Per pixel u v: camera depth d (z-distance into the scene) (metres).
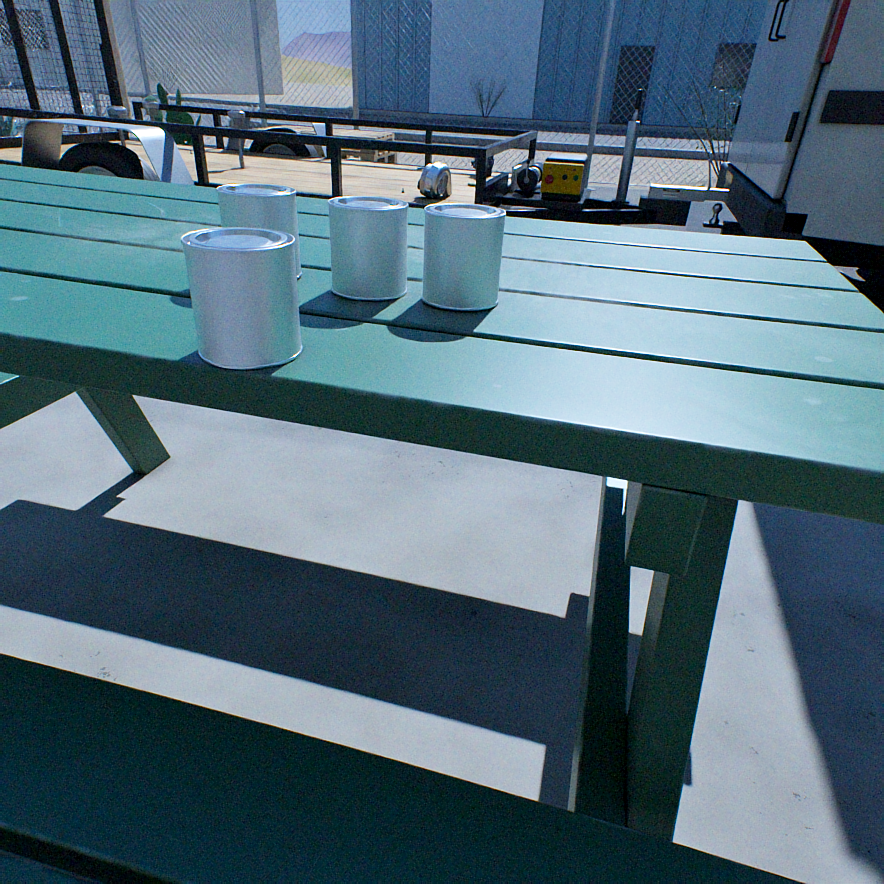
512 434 0.416
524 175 3.486
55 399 1.288
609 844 0.468
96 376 0.486
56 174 1.182
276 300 0.441
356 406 0.438
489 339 0.545
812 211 2.514
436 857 0.454
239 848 0.455
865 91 2.306
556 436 0.408
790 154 2.543
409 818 0.477
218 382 0.459
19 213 0.870
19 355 0.497
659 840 0.472
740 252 0.869
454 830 0.471
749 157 3.331
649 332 0.563
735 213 3.299
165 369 0.466
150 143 3.094
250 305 0.433
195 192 1.101
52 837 0.458
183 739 0.525
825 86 2.336
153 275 0.648
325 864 0.447
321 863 0.448
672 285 0.706
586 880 0.446
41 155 3.344
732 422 0.413
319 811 0.478
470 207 0.608
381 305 0.599
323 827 0.469
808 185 2.480
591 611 0.747
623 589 0.757
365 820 0.474
